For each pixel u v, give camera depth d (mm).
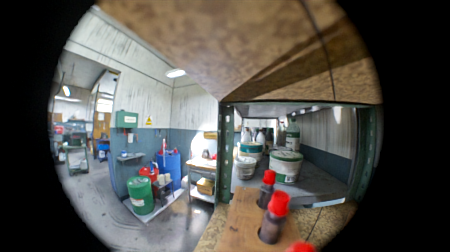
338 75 60
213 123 2088
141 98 1672
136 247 449
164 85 2251
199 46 61
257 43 54
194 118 2251
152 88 1914
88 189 900
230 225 81
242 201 125
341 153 202
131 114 1344
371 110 94
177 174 1890
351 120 171
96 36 657
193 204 1464
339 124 227
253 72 93
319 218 108
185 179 2004
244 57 71
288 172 253
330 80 73
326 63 52
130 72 1378
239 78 109
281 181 262
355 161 124
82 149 2381
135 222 791
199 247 99
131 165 1406
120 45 1074
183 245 658
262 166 428
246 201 124
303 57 56
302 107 448
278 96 160
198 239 774
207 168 1430
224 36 51
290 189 223
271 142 586
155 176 1518
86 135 2909
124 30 999
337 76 62
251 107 552
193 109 2280
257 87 131
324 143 307
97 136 2284
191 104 2311
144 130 1754
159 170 1735
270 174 111
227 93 166
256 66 82
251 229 73
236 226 79
